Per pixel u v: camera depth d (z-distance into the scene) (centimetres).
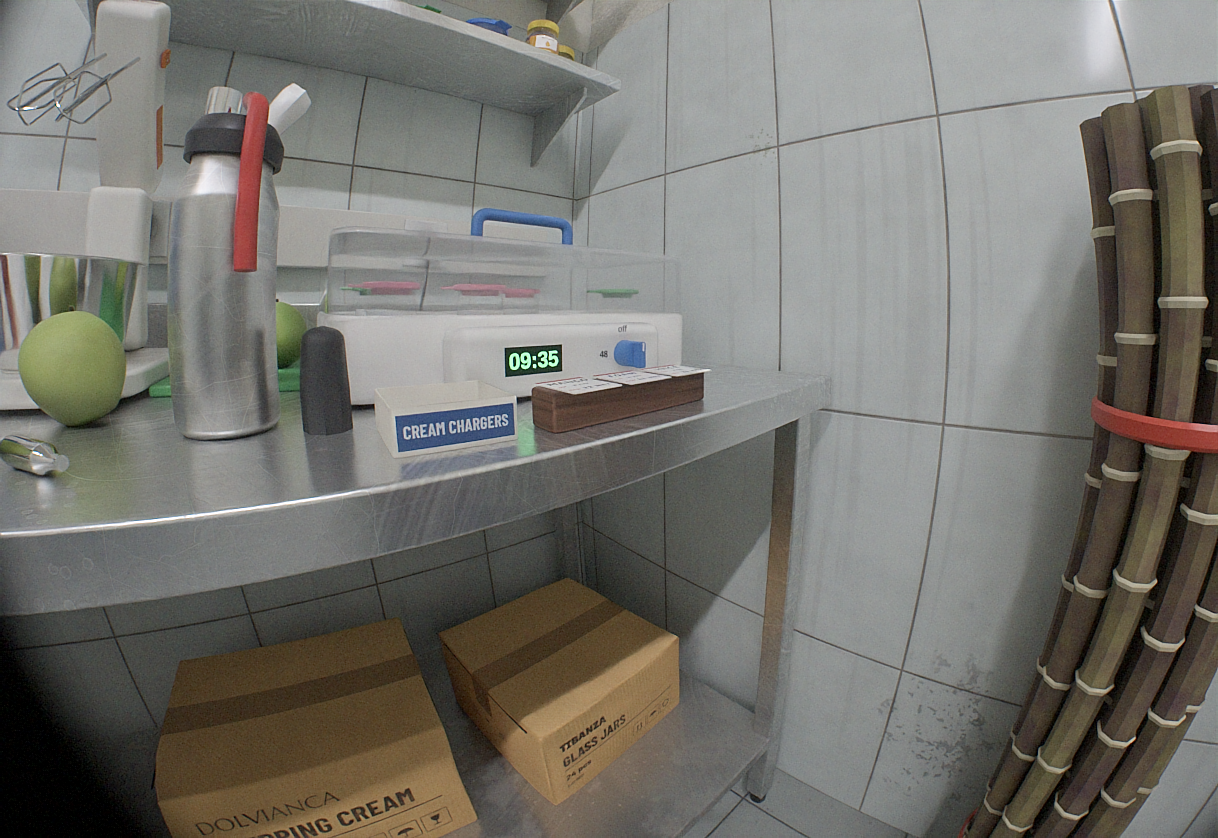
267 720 27.6
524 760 42.7
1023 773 25.5
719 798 44.1
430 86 73.0
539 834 35.4
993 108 45.5
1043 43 40.2
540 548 94.6
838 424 60.4
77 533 7.4
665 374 38.7
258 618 48.0
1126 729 18.1
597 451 28.5
